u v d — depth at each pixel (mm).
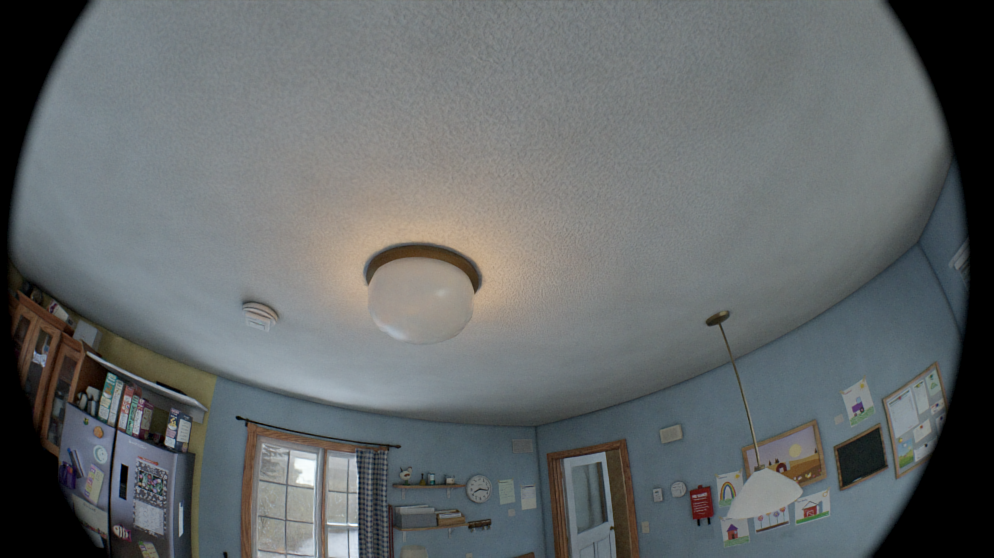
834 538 658
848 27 198
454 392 1793
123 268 660
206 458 1372
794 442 1305
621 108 440
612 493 3261
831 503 838
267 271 739
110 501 469
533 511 2750
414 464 2381
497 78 402
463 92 418
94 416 671
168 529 645
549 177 558
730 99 401
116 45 181
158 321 1009
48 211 344
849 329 1224
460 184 563
